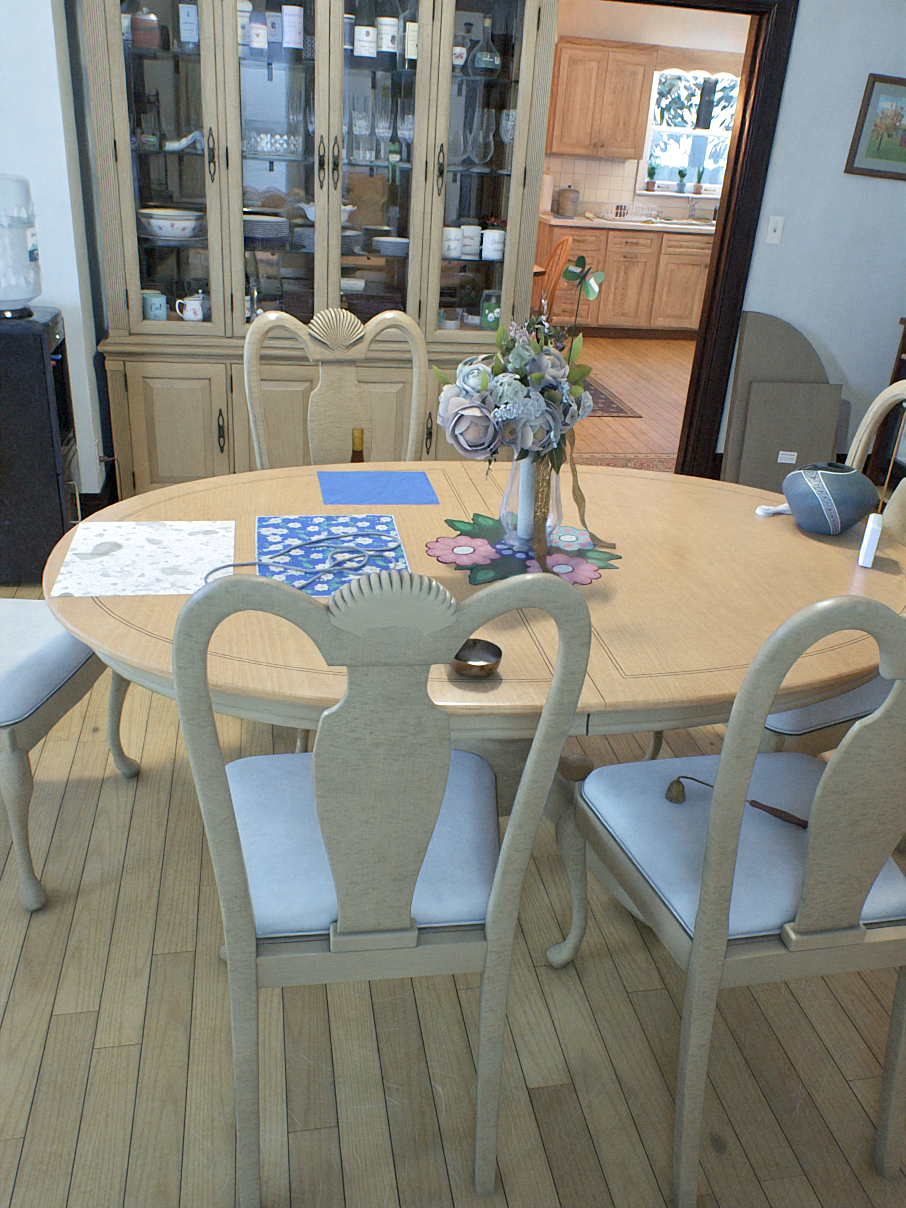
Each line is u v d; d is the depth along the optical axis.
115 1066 1.700
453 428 1.694
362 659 1.117
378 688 1.159
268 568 1.784
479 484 2.287
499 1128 1.642
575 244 7.737
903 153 4.179
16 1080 1.663
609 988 1.929
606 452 5.222
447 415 1.715
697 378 4.525
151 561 1.777
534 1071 1.747
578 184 8.117
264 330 2.441
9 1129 1.583
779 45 3.891
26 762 1.862
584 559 1.917
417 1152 1.594
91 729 2.606
